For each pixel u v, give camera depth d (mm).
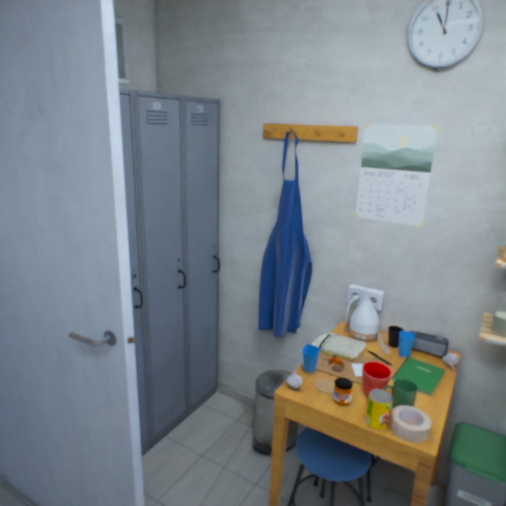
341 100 1863
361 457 1627
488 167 1632
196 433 2351
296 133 1991
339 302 2113
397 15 1668
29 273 1434
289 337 2328
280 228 2079
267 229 2230
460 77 1608
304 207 2086
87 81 1080
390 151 1807
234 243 2368
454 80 1621
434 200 1764
